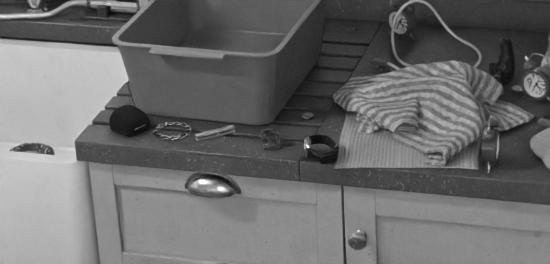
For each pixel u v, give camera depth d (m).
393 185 2.717
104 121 2.929
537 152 2.712
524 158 2.712
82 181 2.911
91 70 3.346
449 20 3.219
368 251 2.811
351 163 2.728
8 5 3.458
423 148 2.750
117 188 2.915
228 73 2.823
